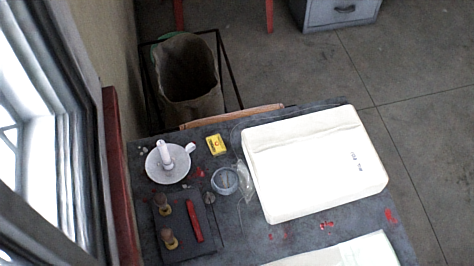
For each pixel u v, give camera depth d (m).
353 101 2.033
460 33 2.322
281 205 0.870
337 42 2.253
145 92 1.361
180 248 0.869
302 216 0.926
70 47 0.624
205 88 1.713
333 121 0.983
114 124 0.784
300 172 0.912
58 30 0.603
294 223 0.917
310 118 0.989
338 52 2.212
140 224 0.916
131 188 0.969
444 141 1.905
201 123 1.137
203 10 2.397
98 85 0.813
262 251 0.883
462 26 2.359
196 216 0.900
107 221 0.639
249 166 0.970
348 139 0.956
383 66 2.160
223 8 2.405
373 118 1.978
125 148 1.014
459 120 1.971
